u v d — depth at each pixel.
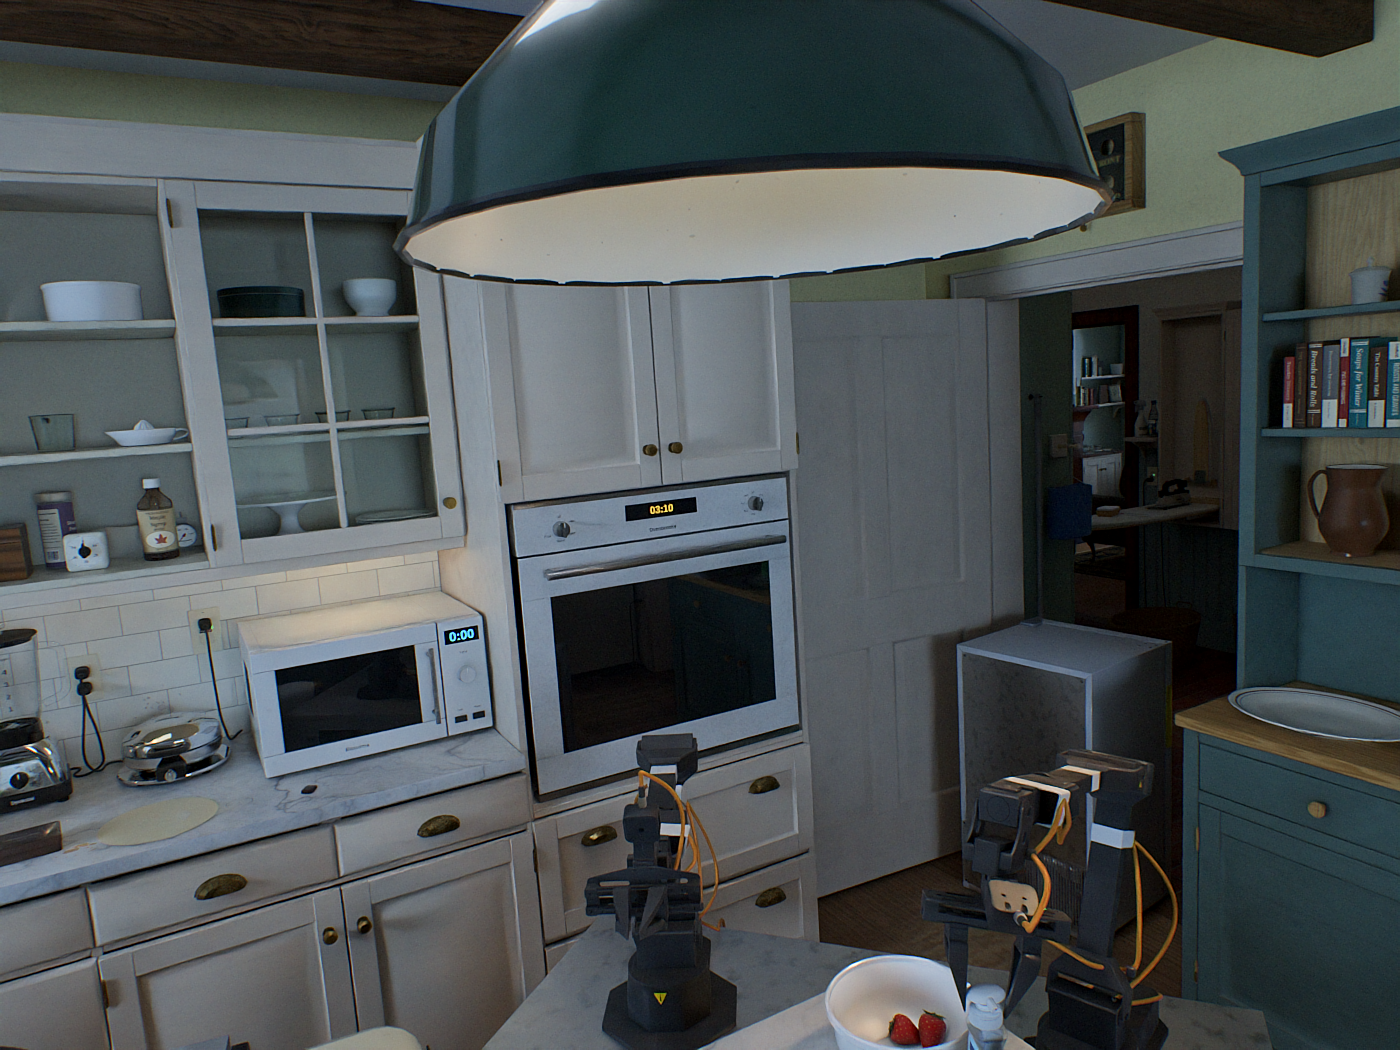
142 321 2.059
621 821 2.404
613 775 2.390
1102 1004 1.233
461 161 0.381
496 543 2.218
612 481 2.298
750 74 0.335
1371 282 2.119
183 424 2.374
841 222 0.639
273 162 2.106
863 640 3.211
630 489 2.382
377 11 1.924
